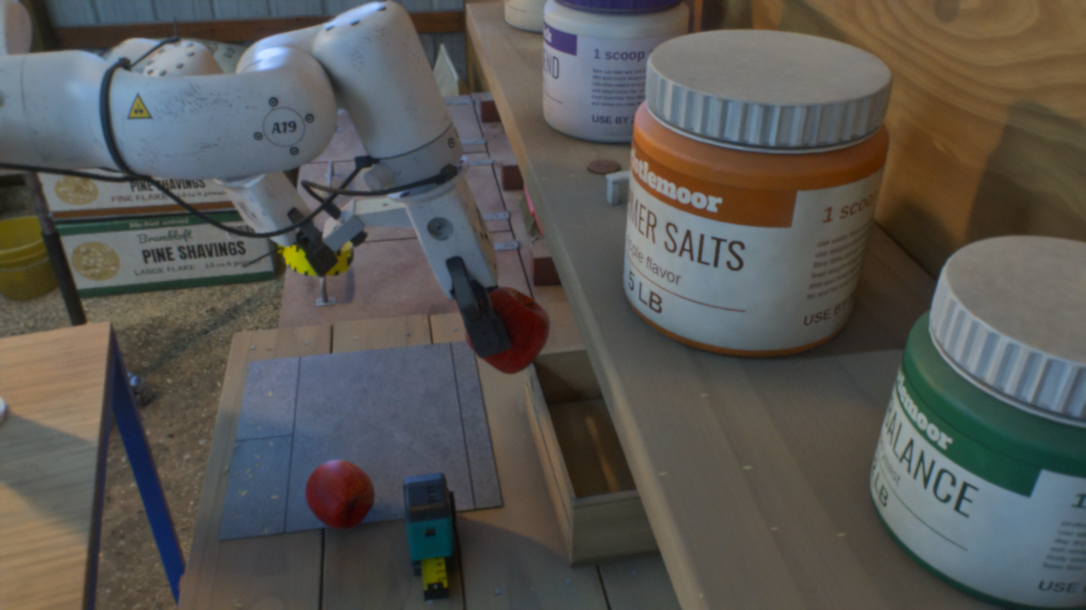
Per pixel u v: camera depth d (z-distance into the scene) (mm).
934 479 355
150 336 2966
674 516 405
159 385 2744
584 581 996
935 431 349
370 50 659
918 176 595
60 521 1118
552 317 1444
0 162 596
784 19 773
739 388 484
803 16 738
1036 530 335
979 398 333
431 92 700
